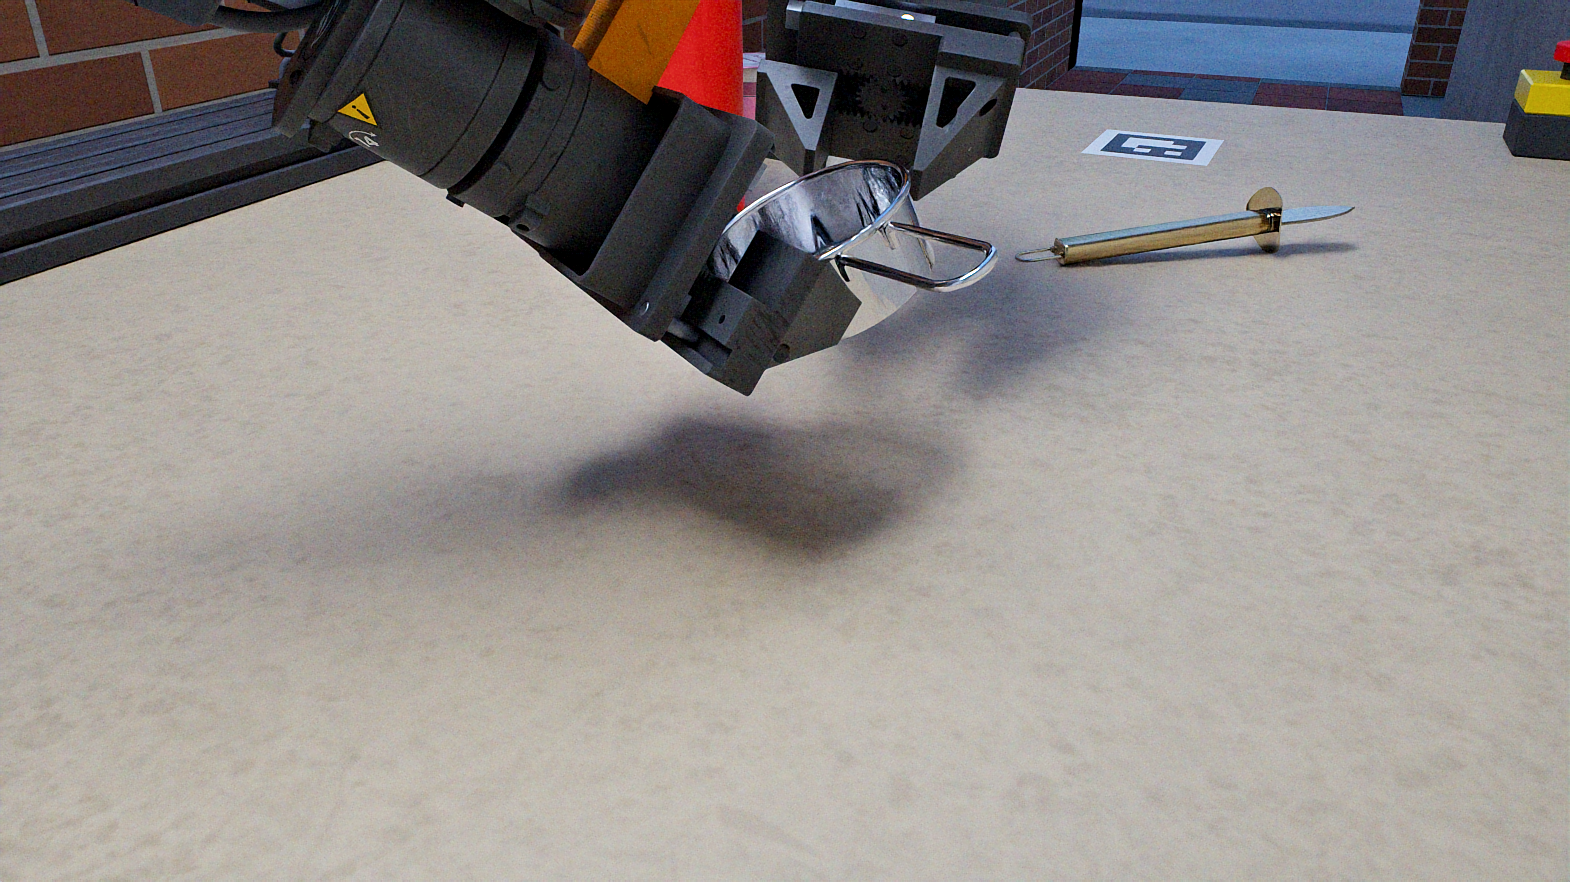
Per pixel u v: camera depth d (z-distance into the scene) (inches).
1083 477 17.05
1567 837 10.84
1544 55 82.21
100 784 11.50
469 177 13.75
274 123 12.50
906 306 23.43
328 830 10.95
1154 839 10.83
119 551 15.31
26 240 25.23
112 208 26.96
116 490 16.77
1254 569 14.87
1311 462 17.45
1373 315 22.92
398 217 29.17
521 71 12.67
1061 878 10.42
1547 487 16.75
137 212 27.33
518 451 17.83
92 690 12.78
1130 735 12.10
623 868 10.53
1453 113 127.32
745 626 13.81
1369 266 25.59
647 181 13.08
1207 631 13.70
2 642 13.56
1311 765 11.69
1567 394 19.59
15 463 17.52
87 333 22.22
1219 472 17.18
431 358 21.09
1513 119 35.45
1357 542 15.44
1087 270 25.39
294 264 25.89
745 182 13.16
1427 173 32.86
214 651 13.40
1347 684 12.82
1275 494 16.59
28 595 14.41
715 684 12.85
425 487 16.83
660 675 12.99
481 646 13.47
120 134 30.49
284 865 10.57
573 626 13.81
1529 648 13.39
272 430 18.49
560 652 13.37
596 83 13.37
